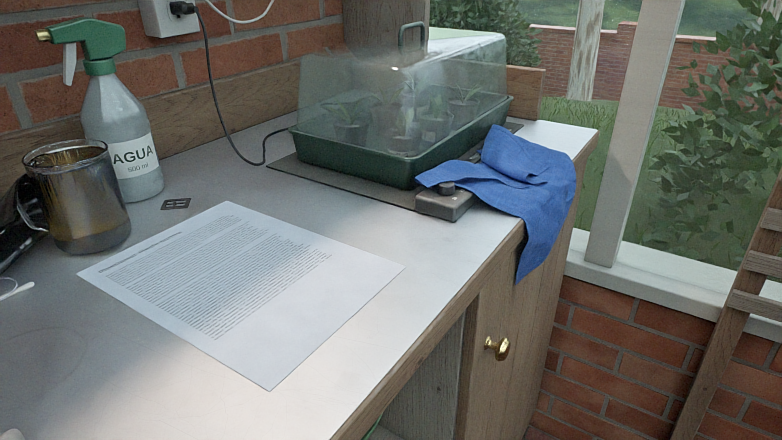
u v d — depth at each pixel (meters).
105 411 0.381
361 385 0.401
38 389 0.400
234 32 0.909
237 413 0.378
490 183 0.682
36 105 0.672
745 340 0.978
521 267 0.717
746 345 0.981
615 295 1.092
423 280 0.526
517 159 0.769
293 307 0.487
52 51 0.671
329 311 0.481
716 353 0.977
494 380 0.806
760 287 0.883
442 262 0.555
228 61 0.913
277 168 0.782
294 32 1.029
